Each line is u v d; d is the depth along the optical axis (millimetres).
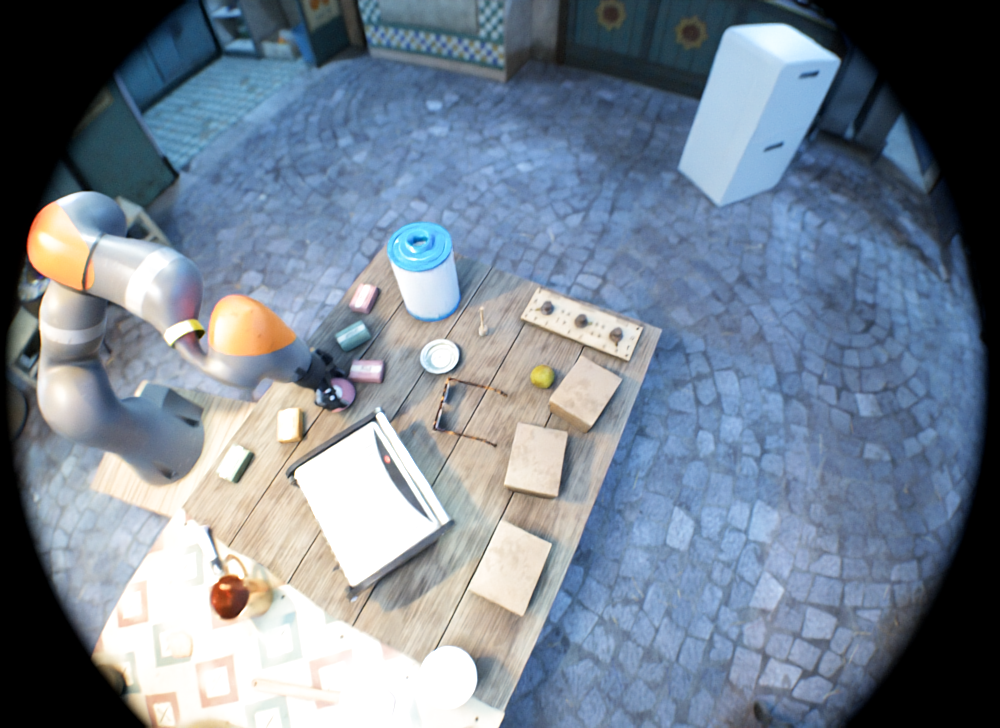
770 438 1770
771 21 2278
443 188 2542
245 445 992
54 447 1820
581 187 2515
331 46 3360
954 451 1696
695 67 2772
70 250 594
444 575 854
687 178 2546
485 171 2604
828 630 1411
